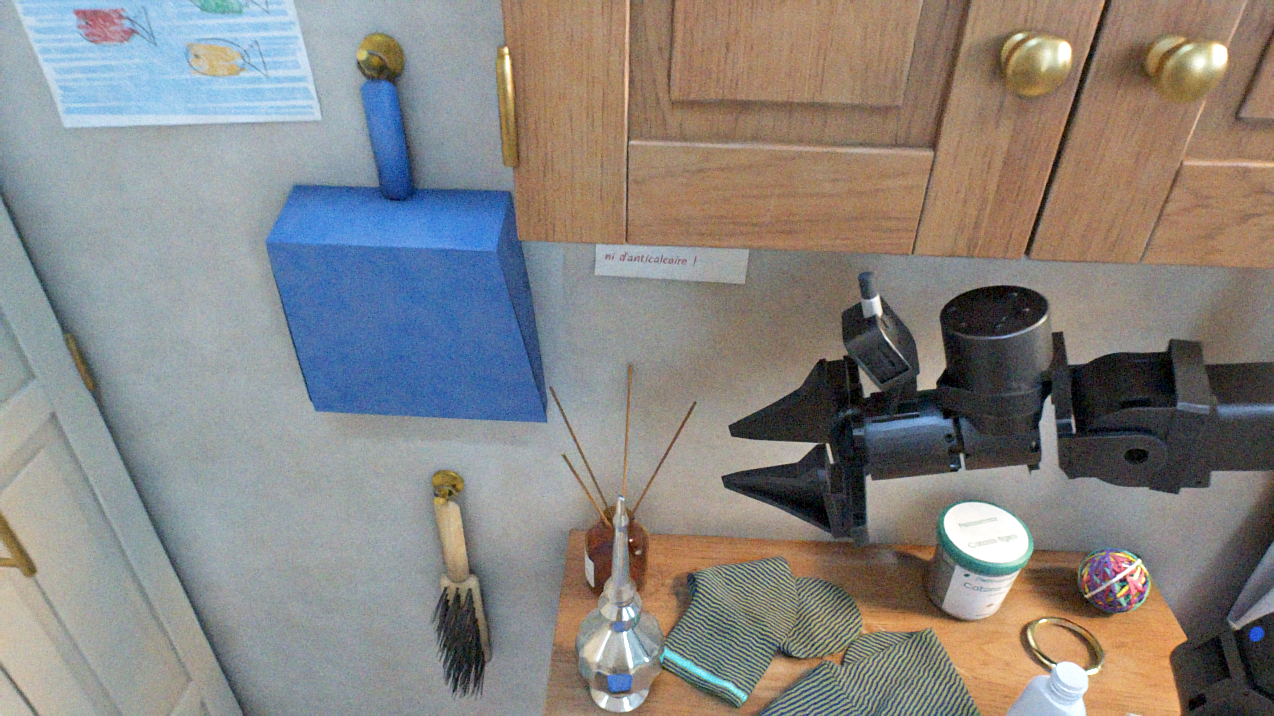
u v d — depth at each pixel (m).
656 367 0.758
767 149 0.456
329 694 1.107
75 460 0.789
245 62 0.614
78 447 0.785
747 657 0.756
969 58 0.422
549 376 0.771
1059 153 0.452
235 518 0.911
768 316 0.720
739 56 0.431
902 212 0.473
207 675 1.032
